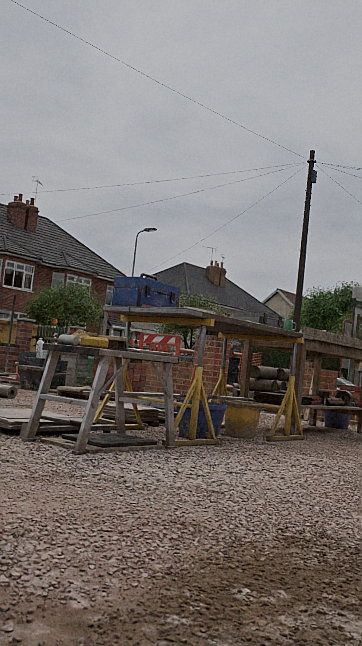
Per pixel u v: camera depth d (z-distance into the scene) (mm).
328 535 1907
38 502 1945
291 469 3193
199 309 3745
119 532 1697
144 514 1928
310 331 5008
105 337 3237
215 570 1467
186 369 8373
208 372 8002
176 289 4217
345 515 2228
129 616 1159
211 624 1159
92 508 1933
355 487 2864
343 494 2652
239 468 3036
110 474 2525
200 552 1594
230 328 4402
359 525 2094
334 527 2028
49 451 2927
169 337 11879
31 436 3201
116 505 2009
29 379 7146
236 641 1094
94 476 2472
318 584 1444
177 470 2777
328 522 2075
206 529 1841
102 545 1571
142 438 3477
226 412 4471
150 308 3787
